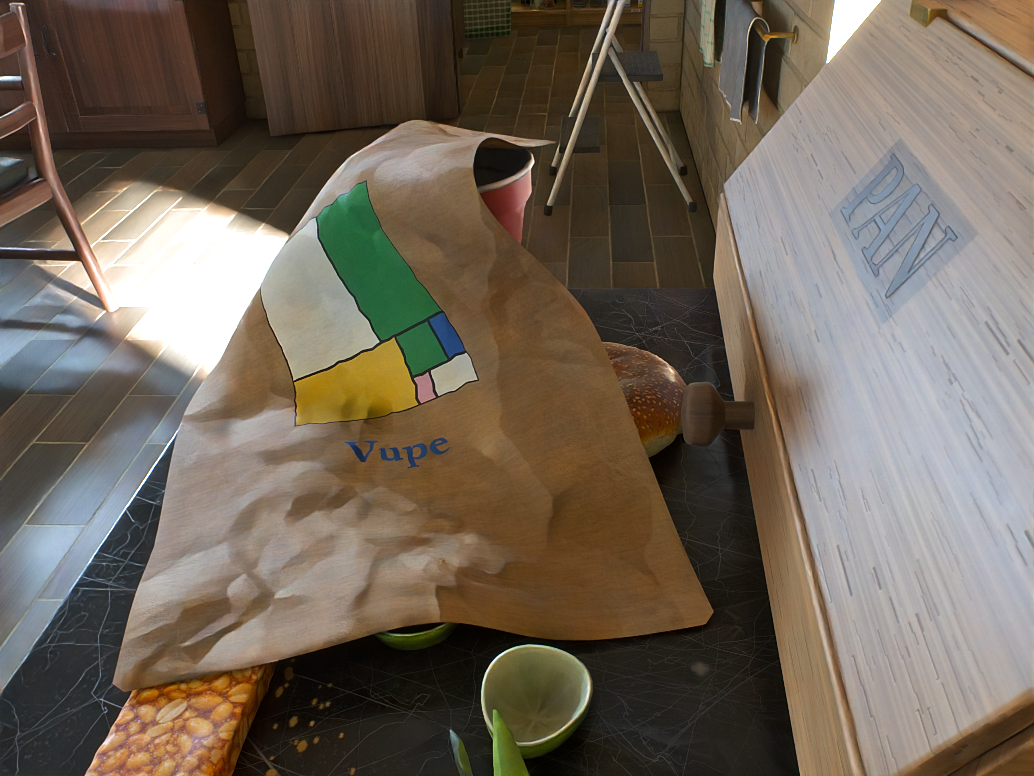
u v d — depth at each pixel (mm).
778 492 325
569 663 326
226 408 498
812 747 261
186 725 311
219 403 503
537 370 455
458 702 333
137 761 300
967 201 305
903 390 279
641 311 588
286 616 347
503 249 427
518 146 464
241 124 4348
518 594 367
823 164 428
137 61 3841
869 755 213
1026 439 225
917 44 410
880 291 322
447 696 336
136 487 1983
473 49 5582
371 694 338
